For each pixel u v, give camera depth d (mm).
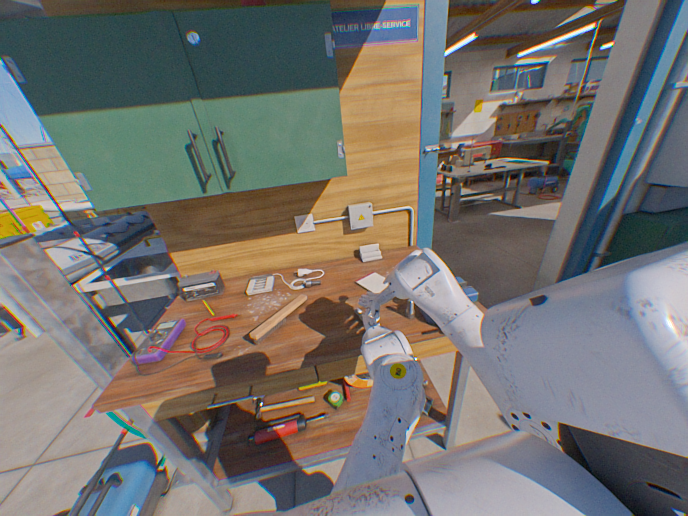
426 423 1141
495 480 92
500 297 2173
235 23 598
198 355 745
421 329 750
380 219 1186
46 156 4703
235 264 1159
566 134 4562
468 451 111
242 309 942
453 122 5679
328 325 810
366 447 350
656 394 63
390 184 1115
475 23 3421
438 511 85
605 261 1818
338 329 788
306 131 731
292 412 1255
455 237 3398
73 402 1679
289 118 708
